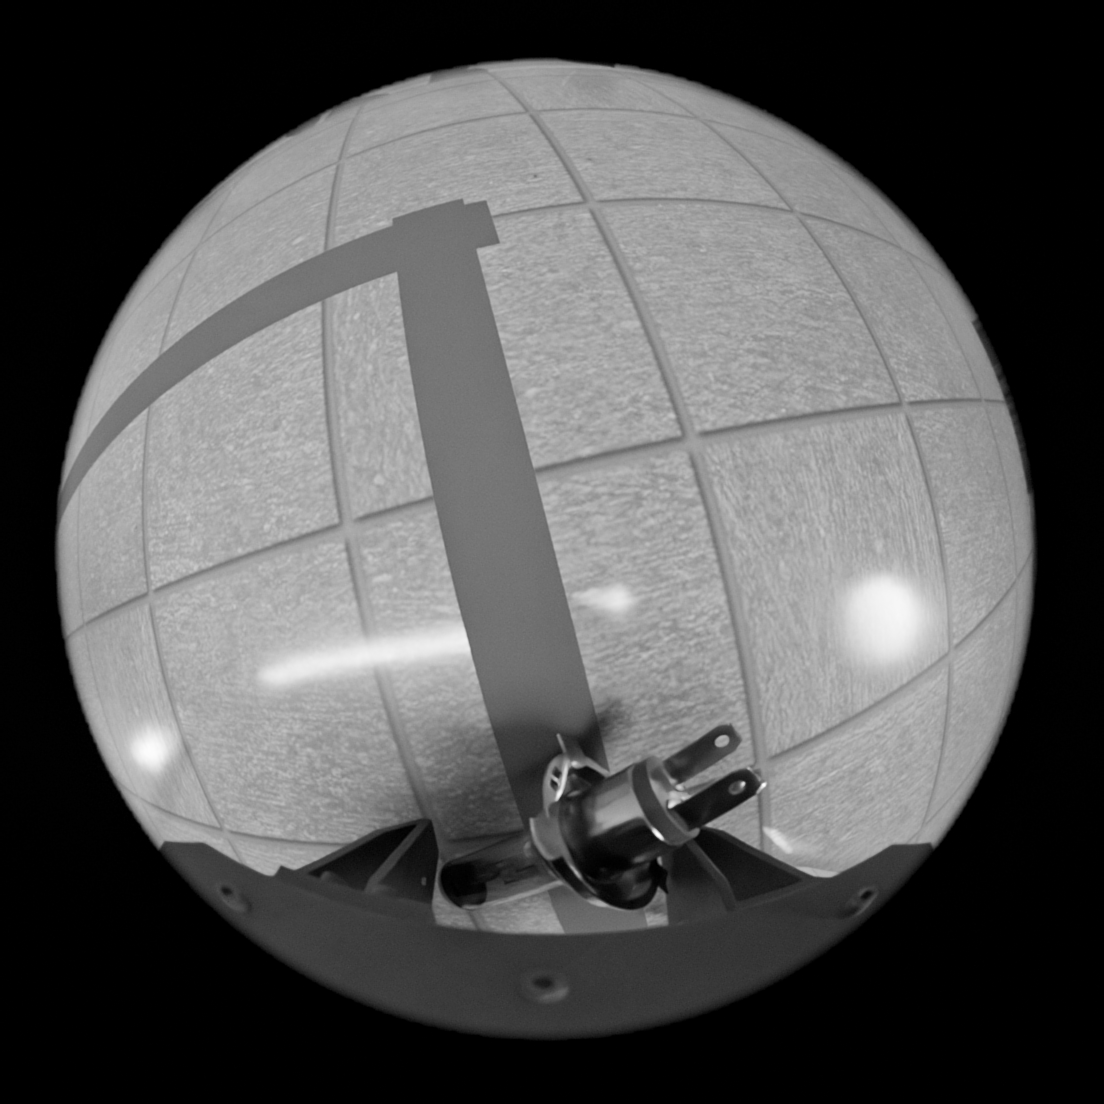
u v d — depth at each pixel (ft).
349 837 0.340
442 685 0.351
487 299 0.375
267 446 0.368
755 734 0.345
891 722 0.343
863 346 0.373
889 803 0.334
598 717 0.349
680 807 0.232
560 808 0.274
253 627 0.355
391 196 0.392
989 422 0.369
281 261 0.387
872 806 0.334
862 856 0.328
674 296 0.376
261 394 0.373
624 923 0.329
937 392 0.370
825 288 0.379
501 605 0.355
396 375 0.371
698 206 0.387
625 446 0.365
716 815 0.229
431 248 0.382
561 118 0.406
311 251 0.387
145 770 0.340
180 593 0.358
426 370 0.370
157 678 0.351
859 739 0.342
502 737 0.347
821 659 0.350
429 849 0.297
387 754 0.347
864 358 0.372
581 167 0.393
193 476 0.367
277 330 0.378
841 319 0.376
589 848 0.243
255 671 0.352
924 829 0.323
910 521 0.358
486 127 0.405
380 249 0.384
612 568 0.357
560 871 0.223
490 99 0.416
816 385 0.369
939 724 0.339
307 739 0.348
